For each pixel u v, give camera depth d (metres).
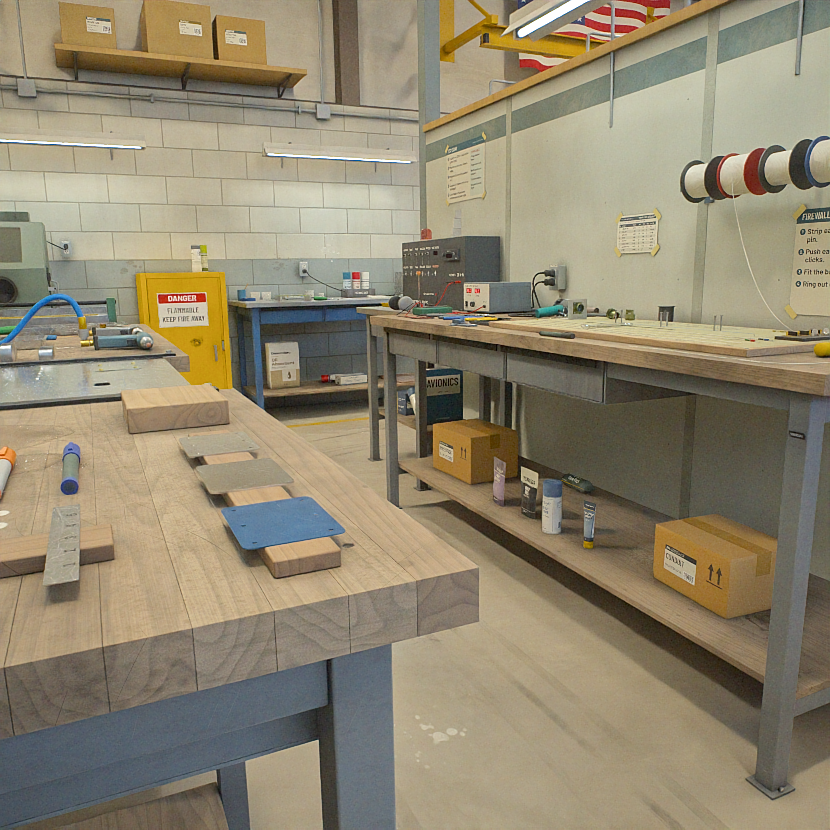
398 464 3.278
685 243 2.439
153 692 0.371
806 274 2.036
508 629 2.173
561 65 2.919
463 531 3.005
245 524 0.492
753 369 1.361
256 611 0.391
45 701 0.349
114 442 0.801
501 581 2.512
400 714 1.761
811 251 2.015
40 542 0.466
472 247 3.432
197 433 0.786
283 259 5.700
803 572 1.378
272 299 5.665
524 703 1.797
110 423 0.907
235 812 1.209
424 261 3.840
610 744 1.635
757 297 2.197
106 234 5.128
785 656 1.404
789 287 2.093
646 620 2.214
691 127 2.365
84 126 4.950
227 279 5.543
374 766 0.499
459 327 2.428
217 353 5.160
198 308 5.049
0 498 0.601
